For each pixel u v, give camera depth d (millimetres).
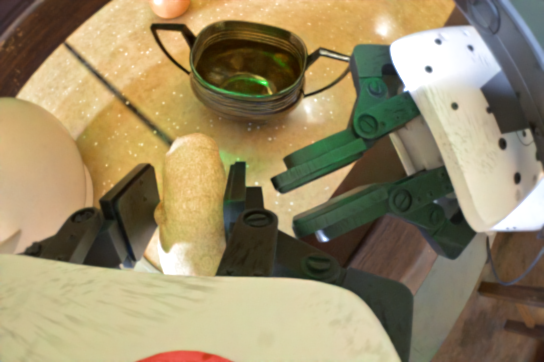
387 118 86
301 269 56
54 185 108
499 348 1027
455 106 73
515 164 68
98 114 197
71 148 131
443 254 90
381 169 298
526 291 706
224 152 206
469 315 1025
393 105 85
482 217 73
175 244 87
